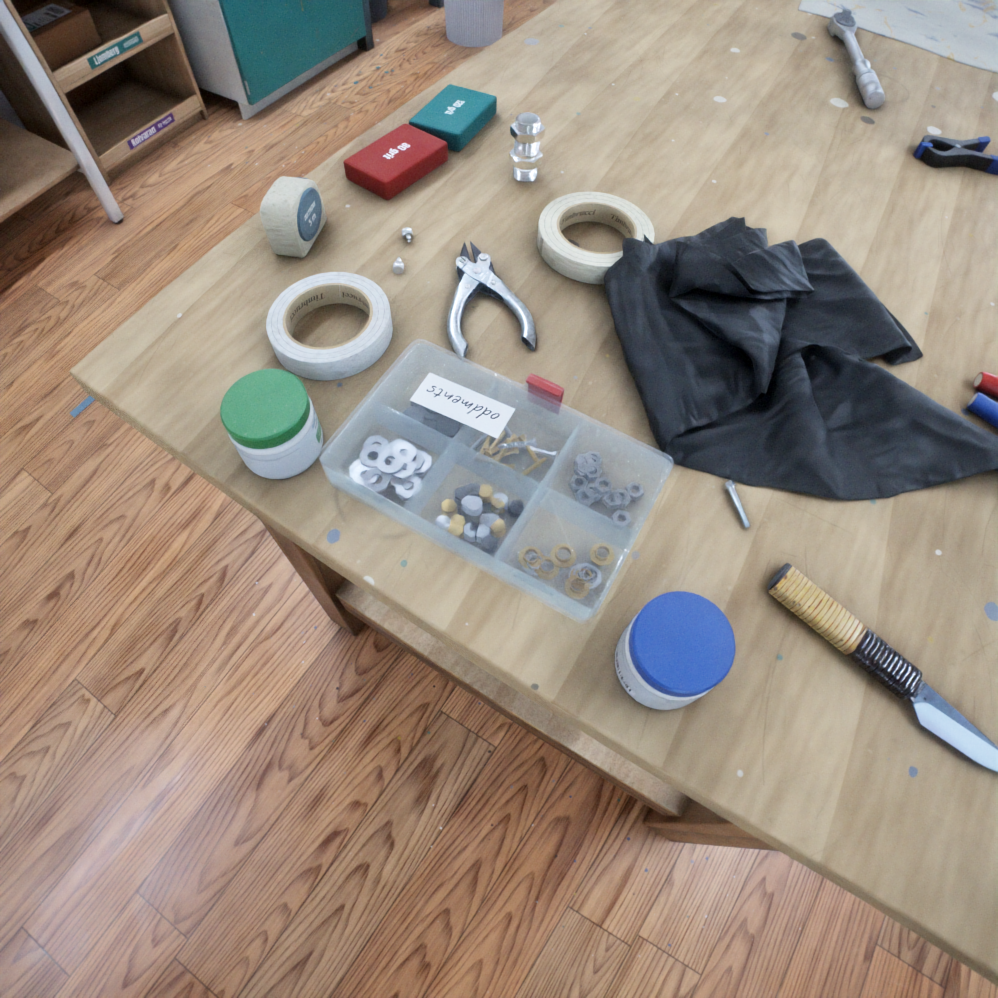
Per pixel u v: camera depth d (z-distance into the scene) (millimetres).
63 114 1583
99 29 1892
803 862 408
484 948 1048
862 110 815
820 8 967
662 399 535
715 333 576
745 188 712
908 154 769
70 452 1507
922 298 637
